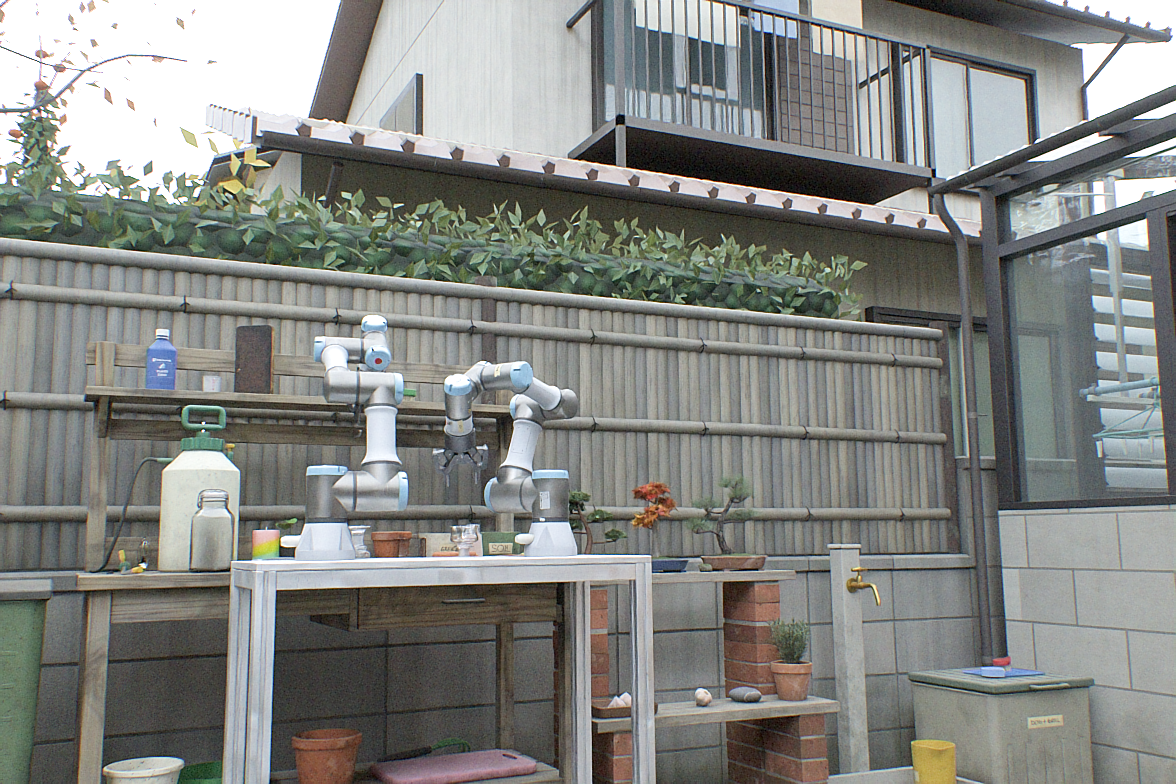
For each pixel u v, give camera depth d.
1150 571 3.734
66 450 3.116
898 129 9.788
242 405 3.074
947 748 3.607
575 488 3.774
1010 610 4.259
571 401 2.760
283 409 3.174
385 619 2.727
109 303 3.197
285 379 3.397
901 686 4.235
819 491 4.220
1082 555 3.978
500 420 3.429
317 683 3.299
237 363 3.075
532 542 2.610
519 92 8.250
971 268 8.106
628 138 7.859
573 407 2.765
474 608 2.830
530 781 2.857
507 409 3.311
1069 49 10.960
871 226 6.884
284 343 3.411
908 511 4.377
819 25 8.520
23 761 2.443
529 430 2.778
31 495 3.060
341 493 2.411
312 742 2.668
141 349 3.022
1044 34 11.301
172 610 2.525
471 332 3.678
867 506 4.313
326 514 2.395
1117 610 3.840
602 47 8.533
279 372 3.174
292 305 3.433
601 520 3.804
